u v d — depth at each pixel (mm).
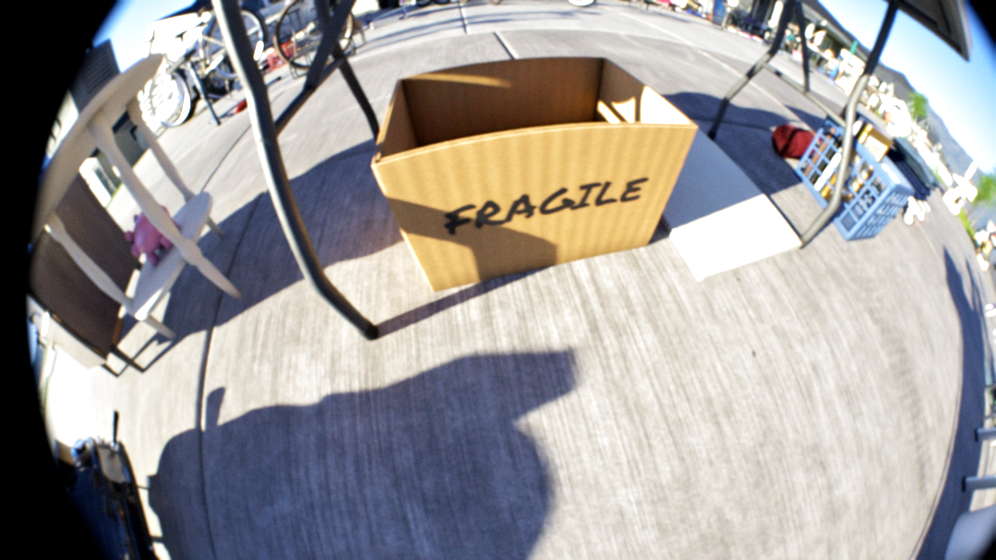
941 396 319
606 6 2990
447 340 442
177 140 1638
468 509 319
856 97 281
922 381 365
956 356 380
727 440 366
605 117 542
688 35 2166
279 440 328
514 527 309
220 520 209
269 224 571
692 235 541
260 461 301
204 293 455
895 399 358
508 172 325
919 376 376
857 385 392
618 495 334
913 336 447
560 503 329
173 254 291
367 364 413
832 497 283
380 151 271
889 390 373
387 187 288
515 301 480
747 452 354
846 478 295
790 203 674
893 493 235
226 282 408
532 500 330
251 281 480
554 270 513
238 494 255
